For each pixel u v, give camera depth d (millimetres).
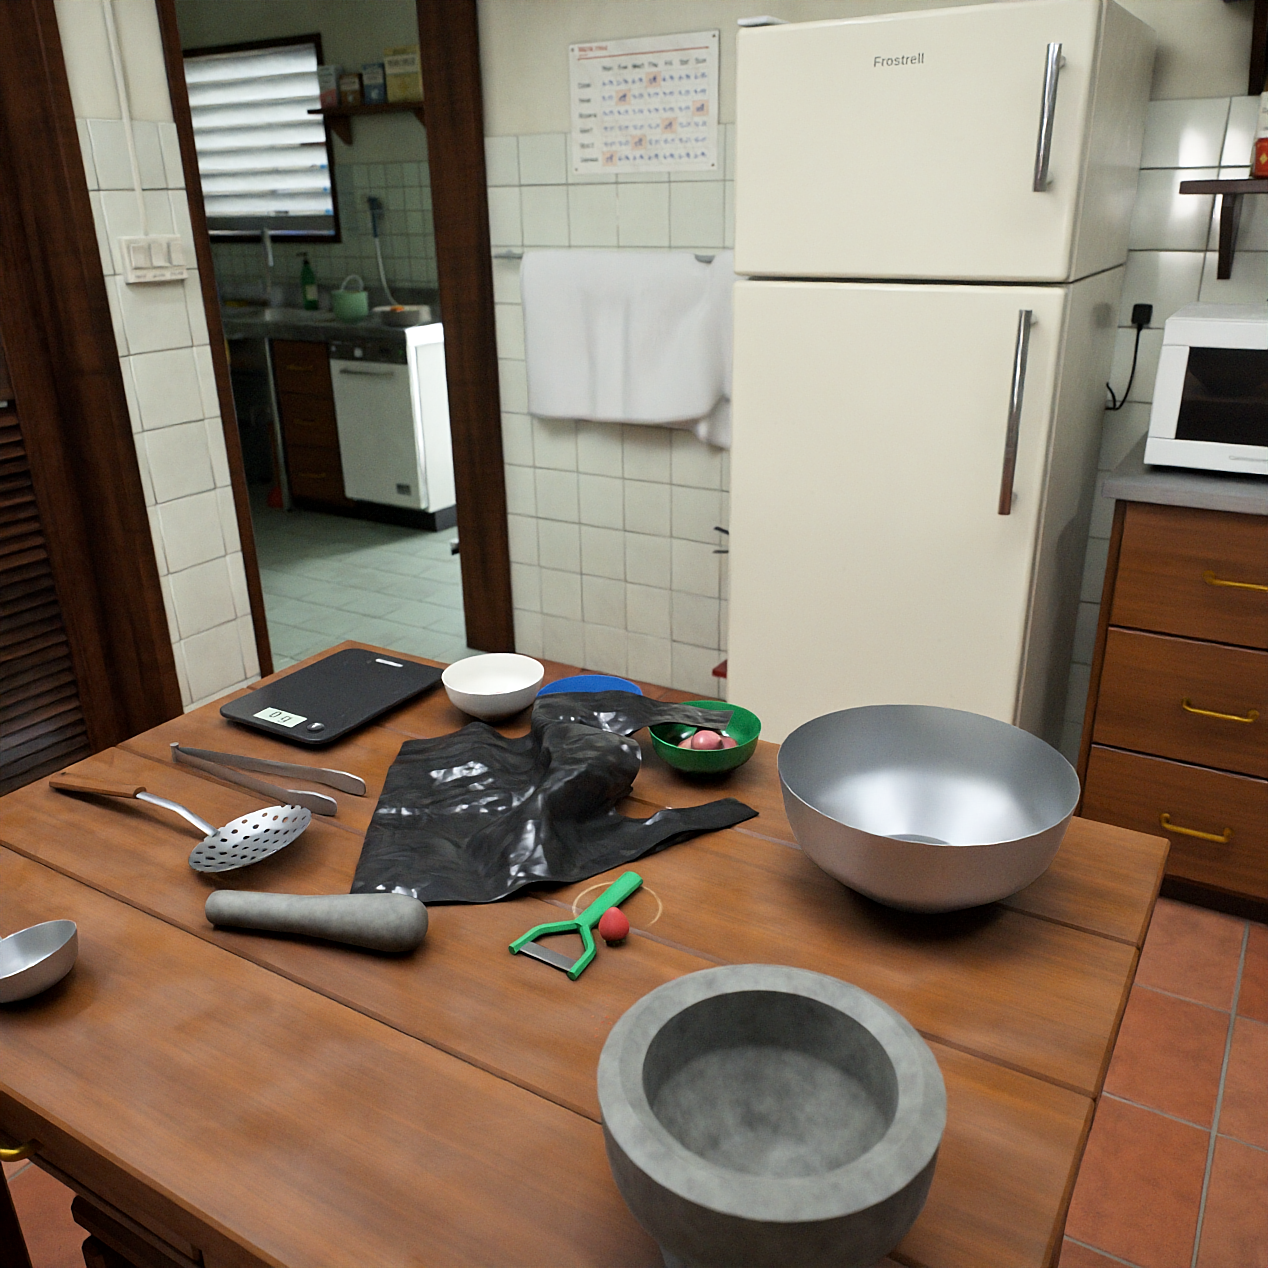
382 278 5151
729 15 2559
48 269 2165
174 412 2333
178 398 2336
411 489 4722
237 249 5625
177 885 971
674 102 2687
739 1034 654
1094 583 2541
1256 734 2014
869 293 1970
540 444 3230
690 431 2959
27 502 2292
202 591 2475
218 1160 691
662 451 3024
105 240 2137
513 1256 625
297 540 4775
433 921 915
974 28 1750
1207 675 2025
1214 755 2065
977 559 2024
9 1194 1102
